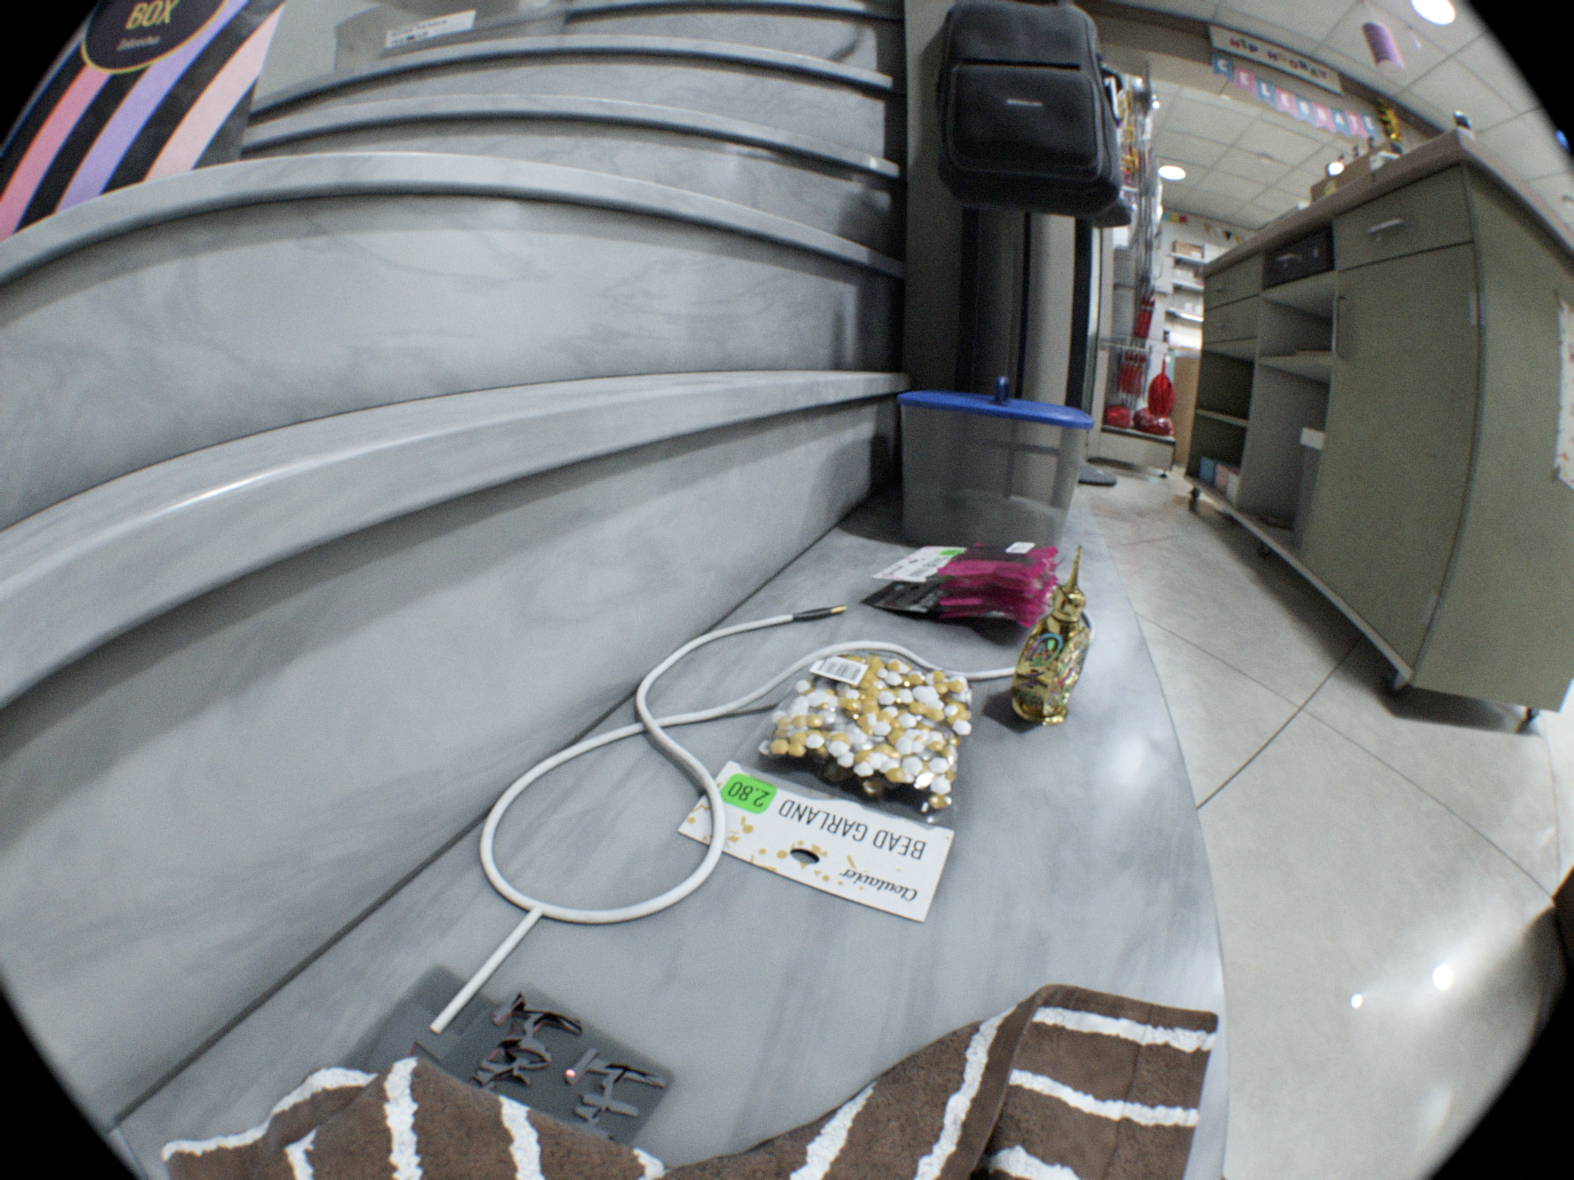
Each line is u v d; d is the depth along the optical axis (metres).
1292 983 0.204
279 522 0.120
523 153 0.524
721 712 0.327
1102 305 2.029
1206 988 0.137
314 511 0.132
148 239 0.134
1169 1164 0.069
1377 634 0.548
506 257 0.380
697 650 0.408
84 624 0.058
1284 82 1.103
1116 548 1.130
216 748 0.111
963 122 0.526
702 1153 0.104
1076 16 0.438
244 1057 0.073
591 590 0.301
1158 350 2.500
